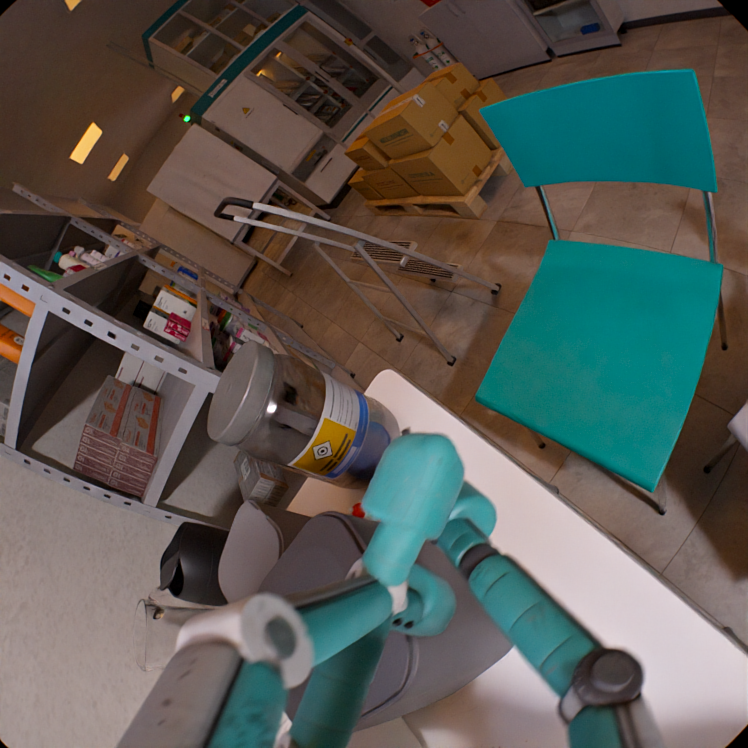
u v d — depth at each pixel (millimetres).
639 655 149
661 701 114
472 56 2197
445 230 1875
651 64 1029
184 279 1356
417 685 138
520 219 1464
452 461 86
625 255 567
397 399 475
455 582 219
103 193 5123
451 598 98
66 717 193
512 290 1351
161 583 385
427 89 1307
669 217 870
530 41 1680
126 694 291
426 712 238
